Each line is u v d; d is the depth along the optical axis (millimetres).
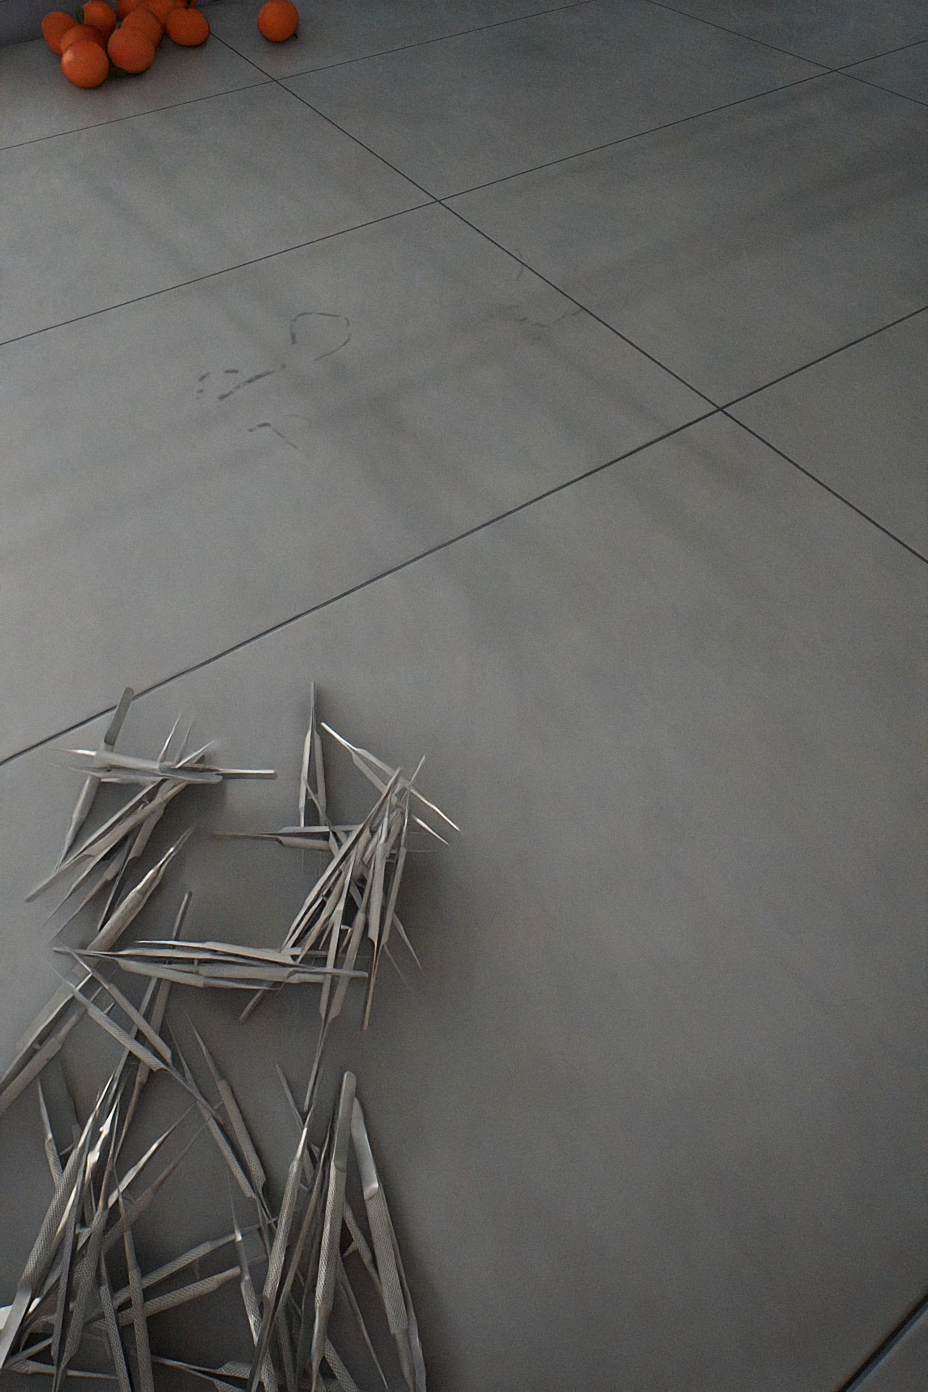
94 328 918
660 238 1011
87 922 502
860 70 1340
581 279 956
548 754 566
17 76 1428
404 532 704
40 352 891
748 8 1551
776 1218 402
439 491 735
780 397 807
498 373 845
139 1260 398
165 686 610
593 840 526
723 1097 435
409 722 585
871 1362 368
